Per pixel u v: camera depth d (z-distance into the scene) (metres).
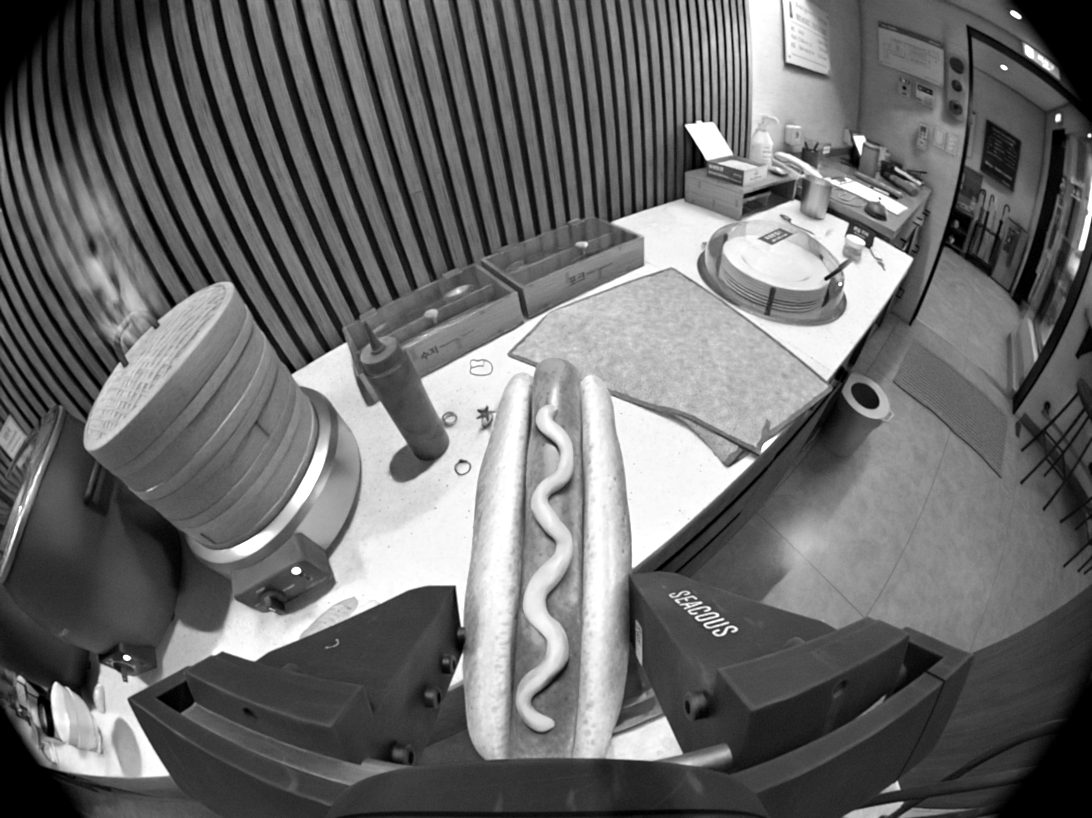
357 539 0.423
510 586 0.108
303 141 0.452
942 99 0.725
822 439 1.350
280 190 0.479
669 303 0.637
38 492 0.146
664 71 0.695
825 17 0.720
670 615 0.083
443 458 0.491
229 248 0.477
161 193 0.345
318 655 0.064
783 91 0.919
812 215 0.858
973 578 0.727
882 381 1.482
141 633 0.255
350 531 0.431
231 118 0.351
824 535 1.094
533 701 0.084
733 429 0.438
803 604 0.958
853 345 0.517
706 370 0.521
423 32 0.429
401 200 0.616
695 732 0.051
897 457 1.202
